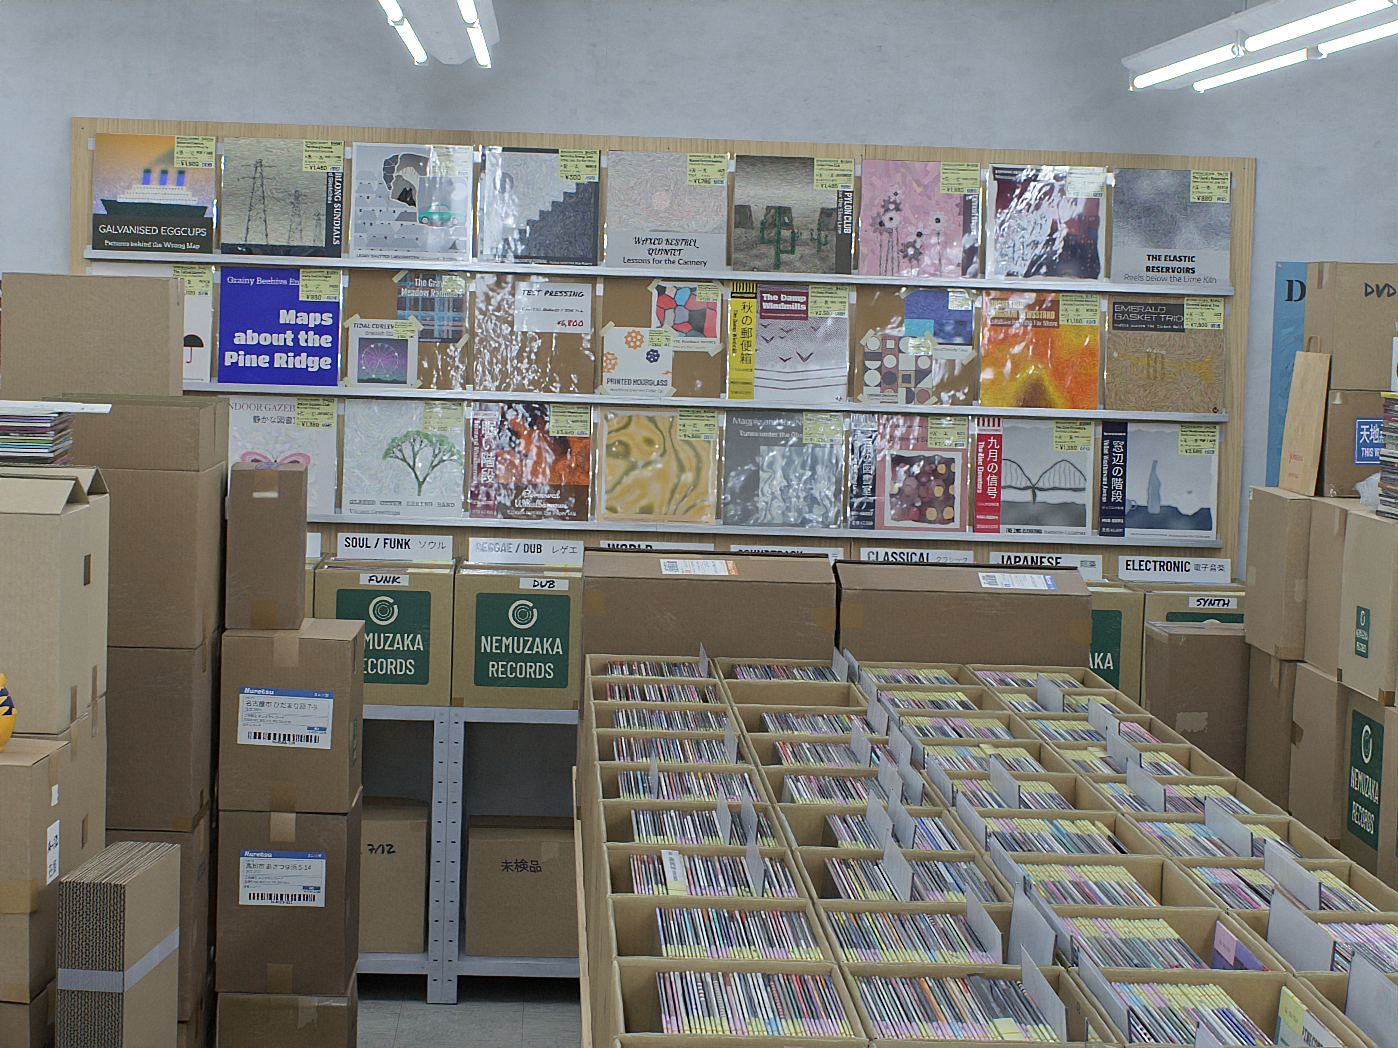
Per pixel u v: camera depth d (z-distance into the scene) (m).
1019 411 8.241
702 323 8.211
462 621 7.712
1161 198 8.241
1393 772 5.768
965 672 6.061
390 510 8.197
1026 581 6.236
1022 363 8.250
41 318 6.387
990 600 6.163
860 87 8.221
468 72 8.172
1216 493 8.302
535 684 7.733
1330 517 6.338
